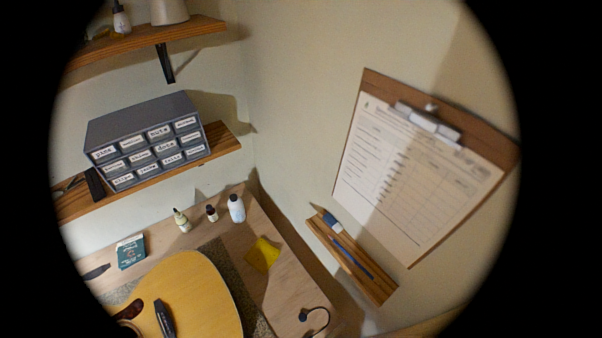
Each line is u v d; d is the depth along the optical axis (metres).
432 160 0.262
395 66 0.264
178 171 0.563
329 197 0.538
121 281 0.636
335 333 0.553
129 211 0.725
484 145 0.202
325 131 0.446
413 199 0.311
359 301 0.626
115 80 0.484
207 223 0.826
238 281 0.660
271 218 1.134
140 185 0.516
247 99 0.749
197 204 0.892
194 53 0.566
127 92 0.518
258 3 0.460
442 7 0.187
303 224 0.768
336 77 0.360
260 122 0.731
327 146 0.460
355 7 0.274
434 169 0.264
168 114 0.493
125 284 0.625
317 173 0.542
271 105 0.609
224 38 0.590
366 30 0.277
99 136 0.430
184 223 0.750
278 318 0.586
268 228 0.813
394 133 0.298
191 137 0.541
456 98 0.216
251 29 0.533
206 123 0.718
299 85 0.459
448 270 0.303
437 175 0.263
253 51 0.572
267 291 0.645
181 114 0.492
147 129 0.455
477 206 0.230
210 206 0.776
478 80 0.189
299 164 0.607
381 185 0.358
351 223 0.499
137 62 0.493
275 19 0.434
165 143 0.507
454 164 0.238
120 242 0.728
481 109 0.197
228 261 0.709
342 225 0.538
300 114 0.500
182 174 0.780
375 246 0.452
